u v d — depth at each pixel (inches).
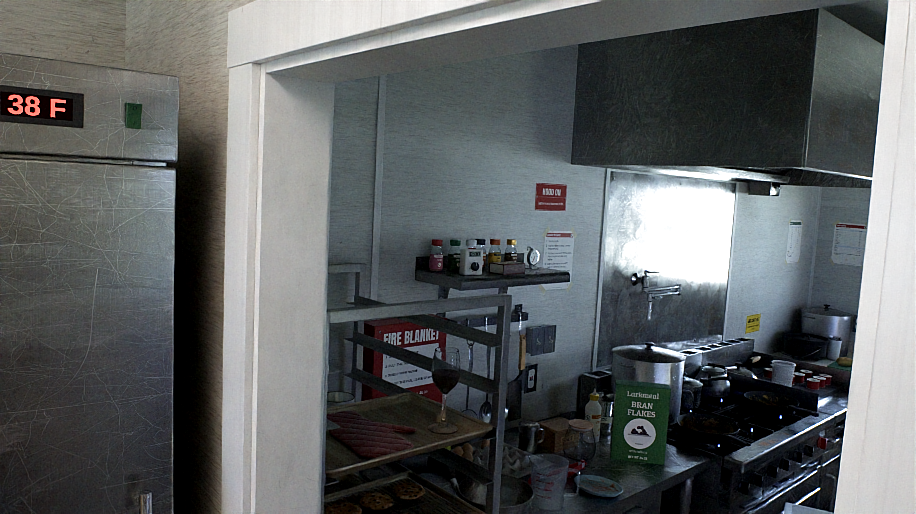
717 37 90.32
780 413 117.06
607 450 98.52
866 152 96.13
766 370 142.80
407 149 87.95
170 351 42.97
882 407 15.74
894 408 15.54
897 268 15.45
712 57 90.95
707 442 101.68
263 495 44.28
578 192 112.05
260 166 42.10
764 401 125.04
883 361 15.71
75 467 39.83
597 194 115.51
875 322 16.38
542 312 109.18
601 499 82.32
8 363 36.97
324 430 50.87
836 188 176.94
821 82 82.85
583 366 118.01
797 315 178.93
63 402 39.06
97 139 38.85
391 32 31.34
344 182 82.20
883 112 16.14
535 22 25.73
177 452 55.30
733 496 97.01
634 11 23.39
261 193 42.07
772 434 107.40
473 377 65.87
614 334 123.13
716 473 98.06
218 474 48.63
